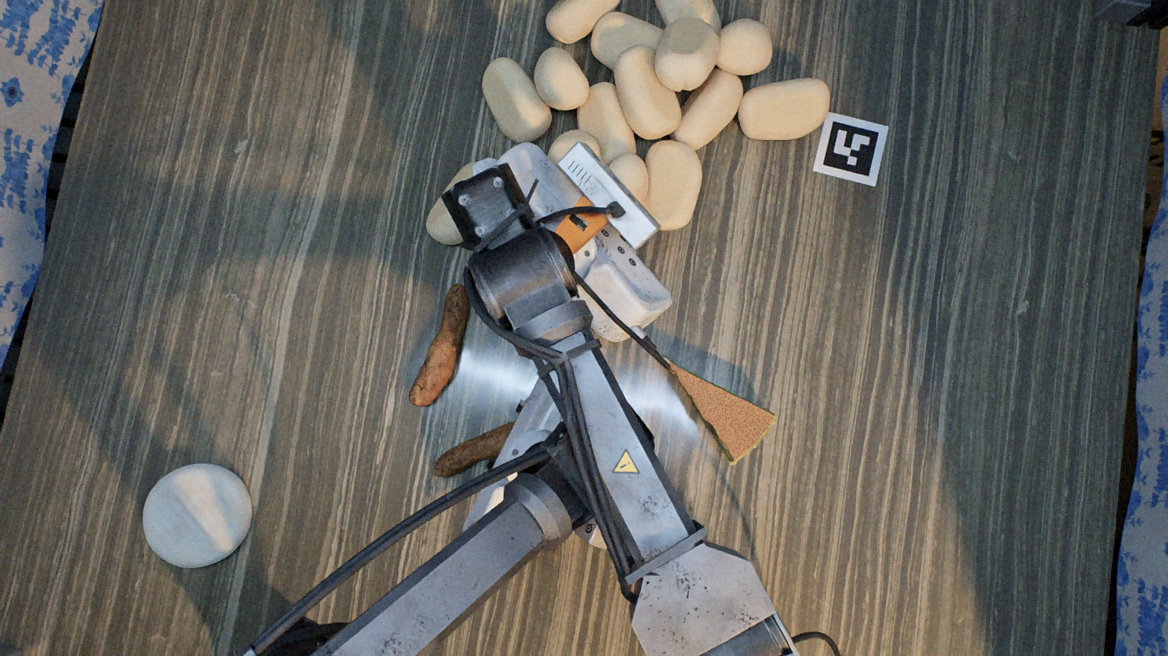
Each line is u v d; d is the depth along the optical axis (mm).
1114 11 762
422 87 777
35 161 751
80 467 739
